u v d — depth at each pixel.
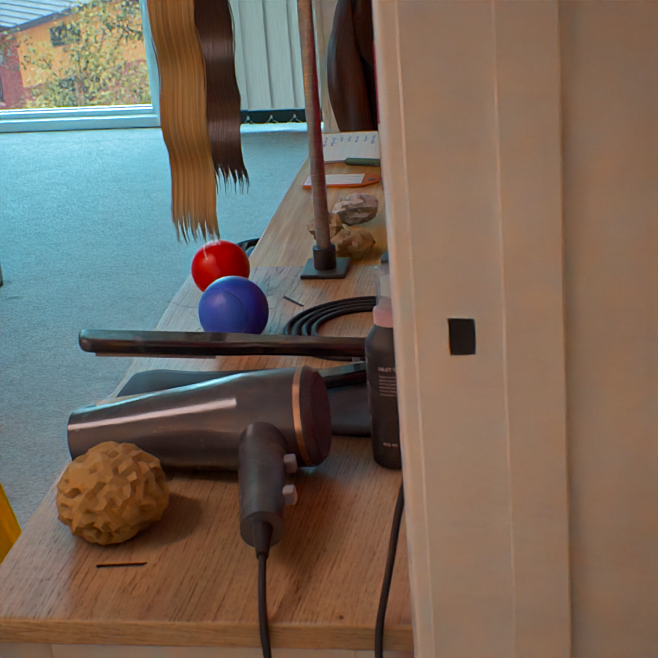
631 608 0.887
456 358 0.843
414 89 0.790
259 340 1.364
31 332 3.719
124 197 4.722
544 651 0.893
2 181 4.999
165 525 1.204
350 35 3.794
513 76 0.767
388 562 1.055
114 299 3.889
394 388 1.231
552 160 0.781
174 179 1.475
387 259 1.670
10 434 3.186
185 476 1.280
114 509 1.158
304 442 1.225
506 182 0.789
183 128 1.438
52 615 1.094
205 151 1.453
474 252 0.818
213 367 1.490
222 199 4.623
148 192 4.753
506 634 0.906
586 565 0.880
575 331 0.827
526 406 0.835
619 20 0.761
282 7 5.194
